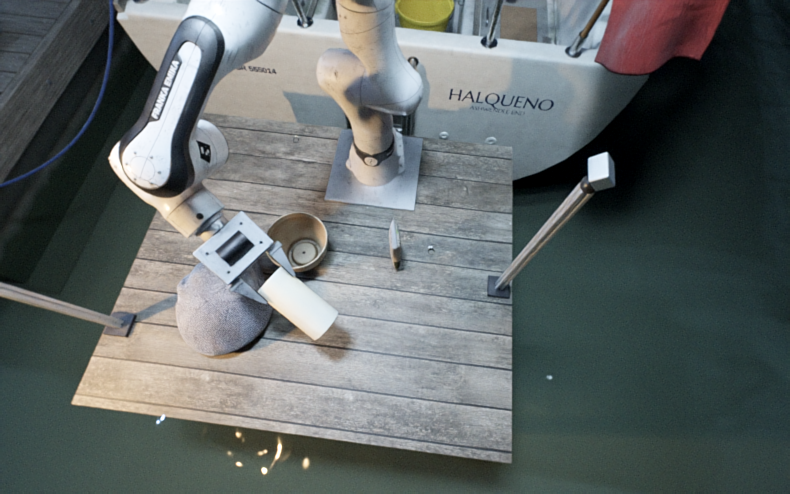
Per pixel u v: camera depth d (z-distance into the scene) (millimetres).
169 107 486
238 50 499
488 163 1186
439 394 908
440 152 1199
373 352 944
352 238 1070
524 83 1386
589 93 1389
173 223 637
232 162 1165
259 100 1649
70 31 1865
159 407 882
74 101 2076
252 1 483
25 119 1709
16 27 1809
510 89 1419
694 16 796
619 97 1388
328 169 1163
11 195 1817
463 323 979
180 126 494
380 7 653
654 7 810
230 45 487
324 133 1219
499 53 1290
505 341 963
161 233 1062
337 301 995
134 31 1397
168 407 882
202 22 463
